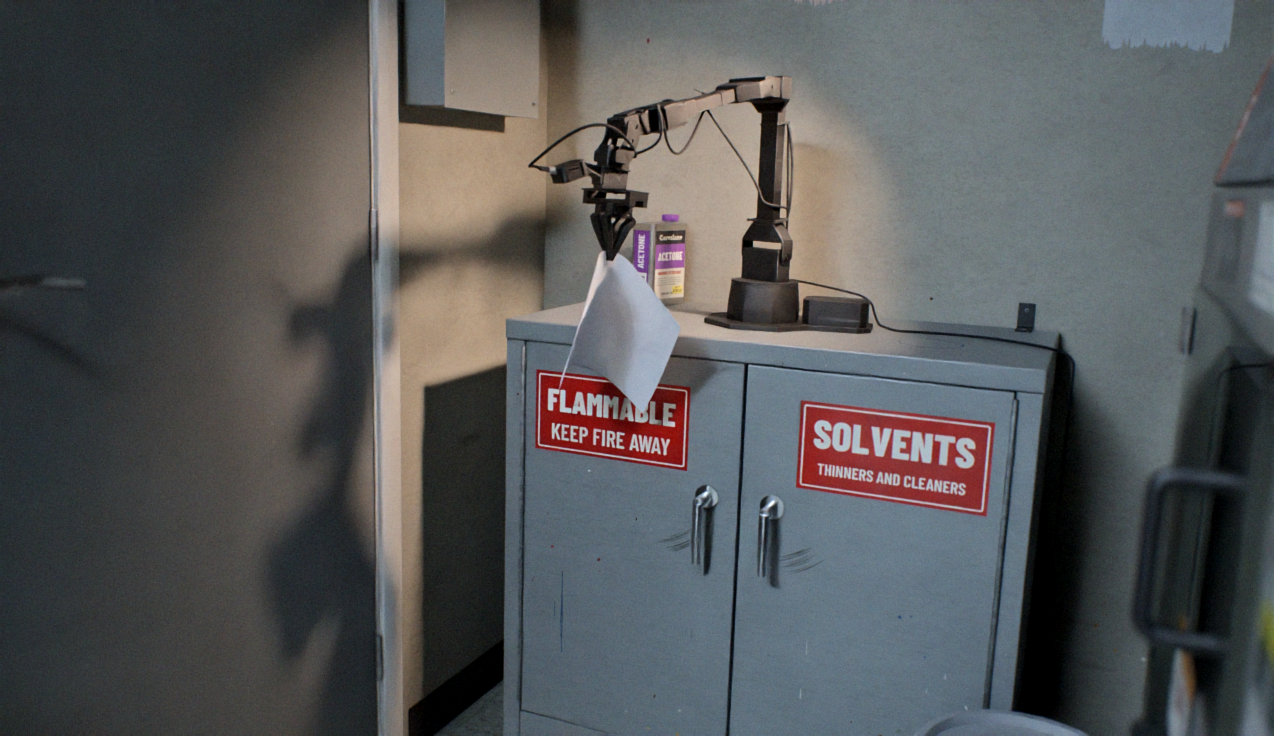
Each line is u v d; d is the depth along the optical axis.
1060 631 2.002
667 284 2.132
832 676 1.718
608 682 1.901
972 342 1.754
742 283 1.853
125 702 1.411
